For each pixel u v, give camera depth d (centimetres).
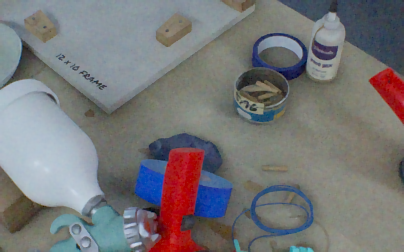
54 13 124.2
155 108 111.9
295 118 110.7
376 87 104.0
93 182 86.4
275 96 113.2
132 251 87.3
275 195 101.3
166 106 112.2
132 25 121.9
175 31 117.7
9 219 93.9
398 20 253.9
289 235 97.0
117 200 100.7
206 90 114.5
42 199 86.2
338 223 98.2
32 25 119.0
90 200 84.9
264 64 114.7
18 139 85.6
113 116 110.9
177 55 117.1
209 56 119.5
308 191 101.8
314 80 115.4
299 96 113.7
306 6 257.8
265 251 95.4
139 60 116.3
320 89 114.8
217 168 103.3
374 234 96.9
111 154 106.0
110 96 111.2
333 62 111.6
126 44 118.8
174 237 84.9
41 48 118.3
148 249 83.2
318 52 110.2
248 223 98.3
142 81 113.3
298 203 100.4
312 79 115.6
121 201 100.6
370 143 107.5
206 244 96.1
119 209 99.7
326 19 107.1
